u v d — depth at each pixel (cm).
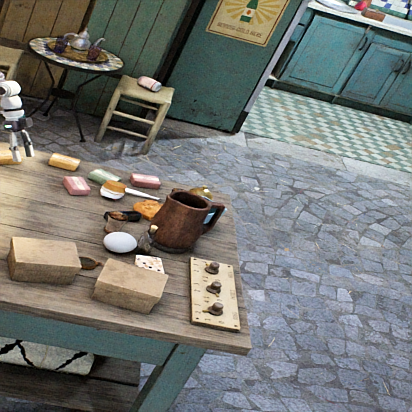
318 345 312.5
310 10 582.2
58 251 178.1
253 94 483.9
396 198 485.0
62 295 174.2
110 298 175.5
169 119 493.4
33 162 228.9
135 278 177.3
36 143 406.1
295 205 430.0
